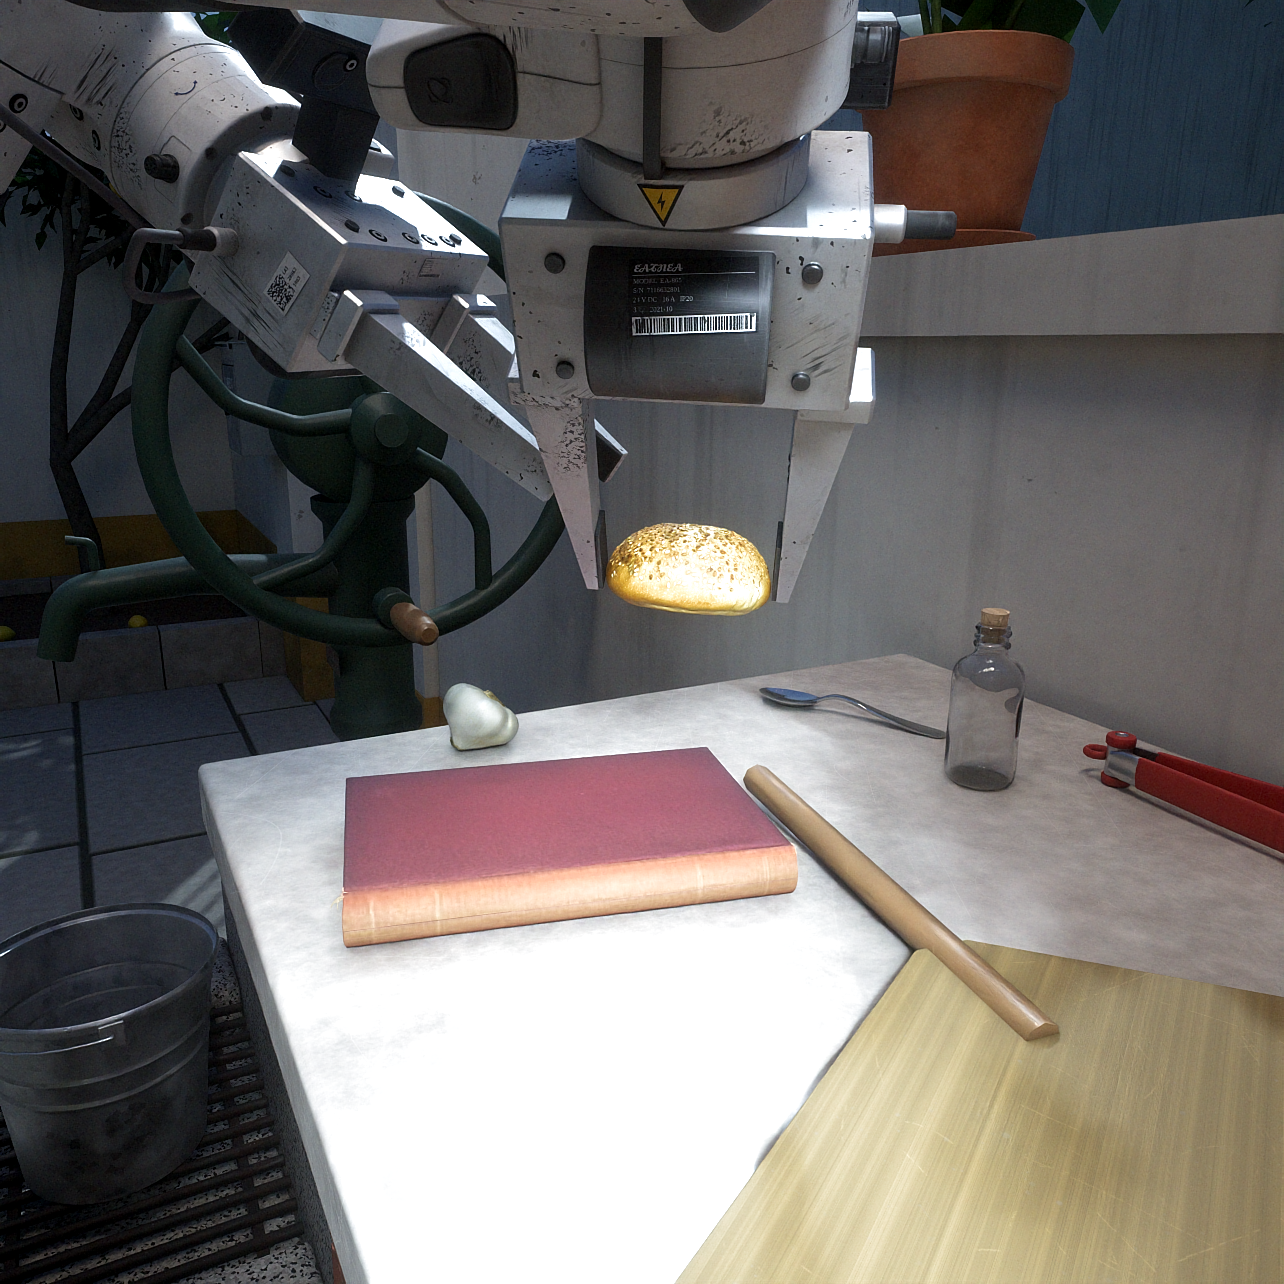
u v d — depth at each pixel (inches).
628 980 16.73
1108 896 19.45
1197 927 18.46
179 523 43.58
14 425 162.26
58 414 144.48
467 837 19.37
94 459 168.22
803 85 10.87
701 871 18.59
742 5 7.35
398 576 51.88
